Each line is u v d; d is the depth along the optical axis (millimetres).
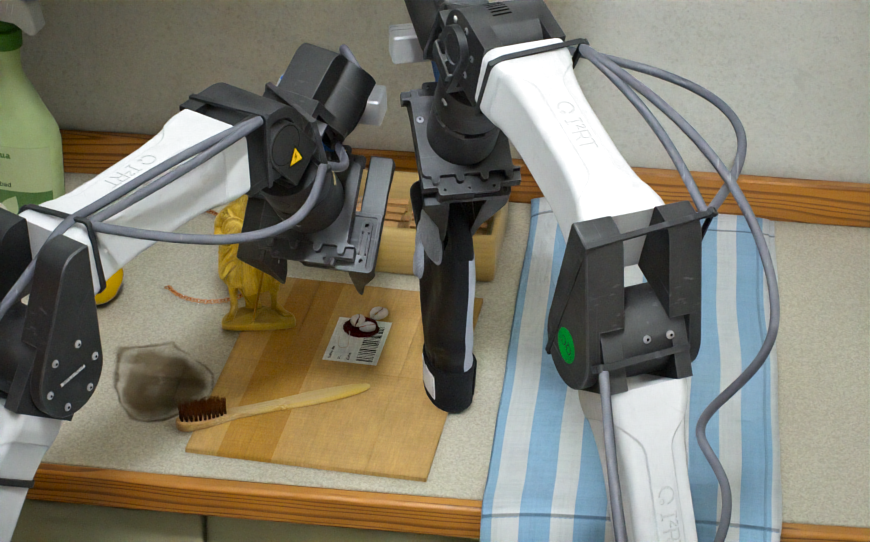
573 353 1570
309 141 1716
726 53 2245
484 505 1879
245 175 1674
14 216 1562
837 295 2191
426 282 1981
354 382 2034
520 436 1969
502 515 1872
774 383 2046
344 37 2280
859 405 2025
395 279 2200
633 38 2247
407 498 1893
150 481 1905
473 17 1669
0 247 1549
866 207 2295
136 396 2013
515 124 1642
